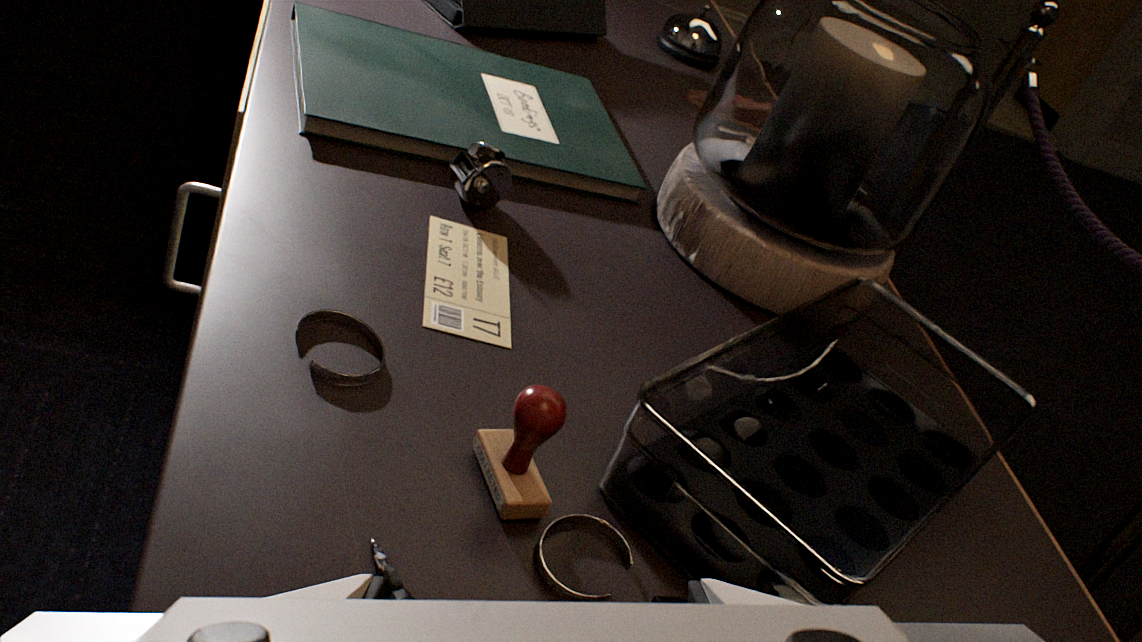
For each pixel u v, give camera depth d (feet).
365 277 2.343
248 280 2.185
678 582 1.955
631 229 2.988
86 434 5.504
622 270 2.787
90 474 5.318
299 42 3.001
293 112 2.804
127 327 6.227
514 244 2.689
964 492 2.552
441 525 1.851
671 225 2.967
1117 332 11.910
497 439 1.996
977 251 12.289
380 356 2.135
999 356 10.287
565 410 1.867
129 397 5.809
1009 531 2.491
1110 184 16.731
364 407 2.014
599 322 2.549
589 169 3.046
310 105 2.735
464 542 1.840
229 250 2.240
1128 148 17.002
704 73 4.290
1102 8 17.253
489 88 3.232
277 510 1.745
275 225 2.373
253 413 1.896
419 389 2.114
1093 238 14.260
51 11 8.794
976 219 13.140
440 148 2.859
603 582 1.886
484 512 1.914
